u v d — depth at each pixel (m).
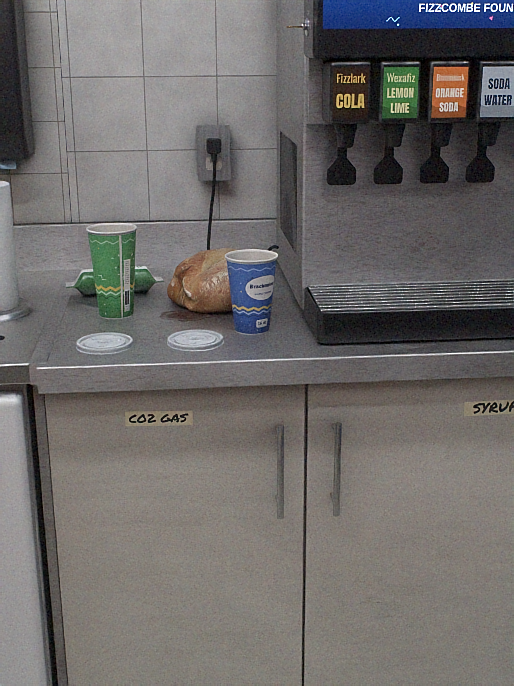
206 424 1.560
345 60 1.533
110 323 1.679
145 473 1.577
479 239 1.699
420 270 1.706
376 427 1.592
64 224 2.029
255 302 1.590
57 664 1.704
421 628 1.728
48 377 1.465
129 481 1.579
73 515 1.589
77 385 1.473
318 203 1.650
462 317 1.558
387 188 1.653
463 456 1.625
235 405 1.555
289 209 1.821
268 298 1.602
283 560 1.655
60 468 1.560
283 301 1.812
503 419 1.610
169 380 1.485
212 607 1.671
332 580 1.677
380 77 1.486
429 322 1.555
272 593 1.674
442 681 1.769
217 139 1.957
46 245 2.040
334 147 1.622
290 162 1.786
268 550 1.646
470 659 1.760
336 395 1.566
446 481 1.637
